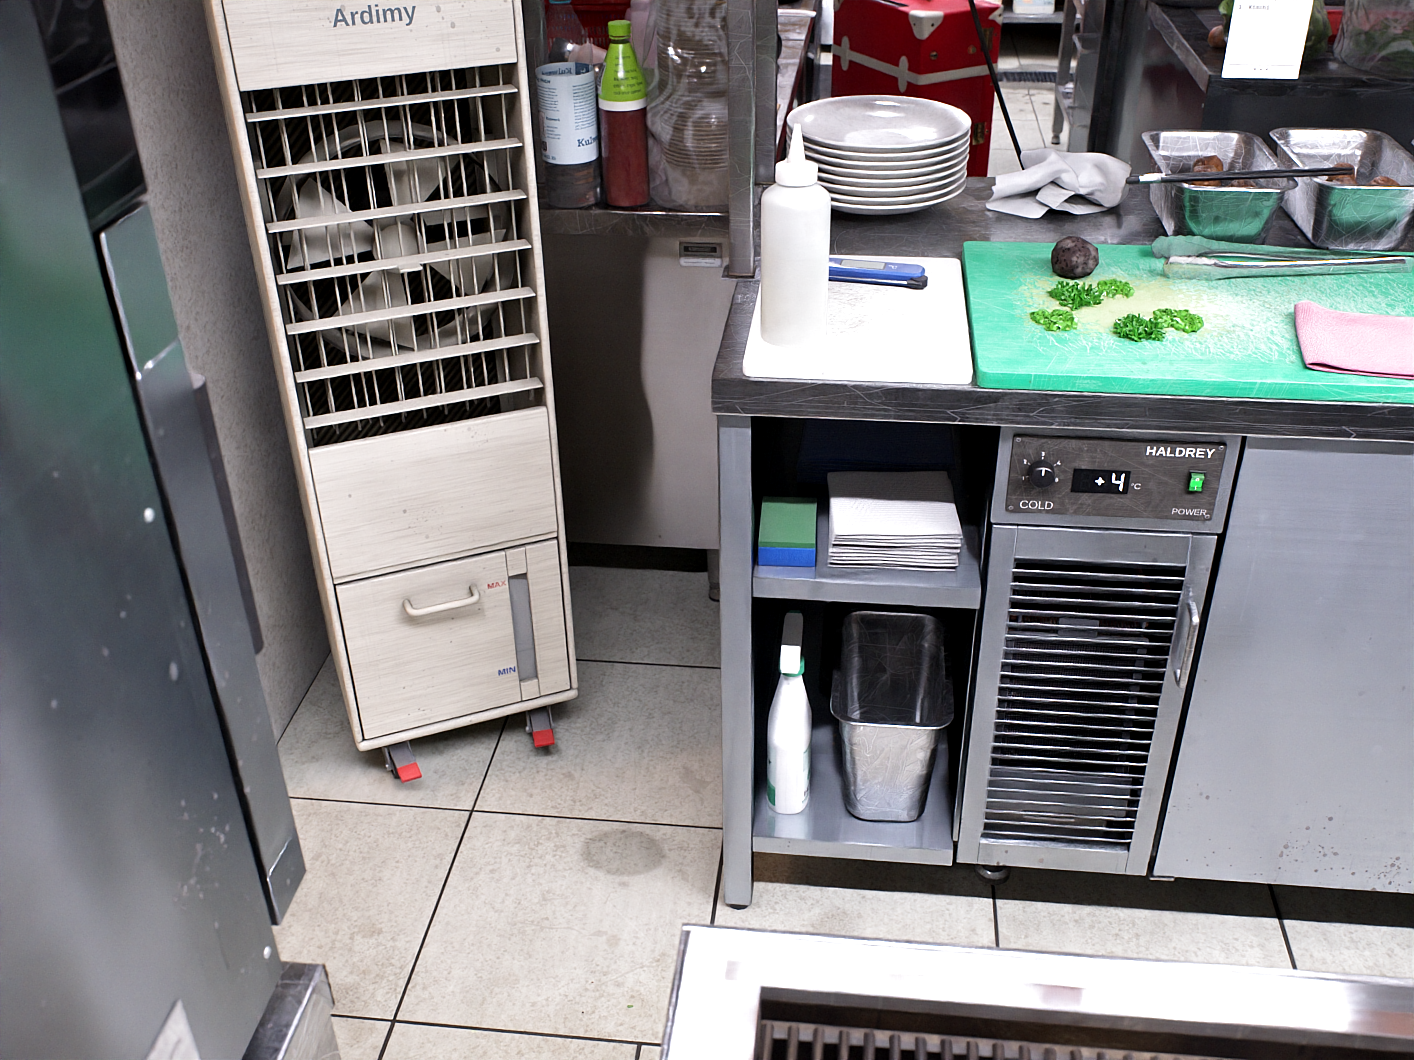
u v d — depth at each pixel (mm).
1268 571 1584
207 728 713
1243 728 1705
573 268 2293
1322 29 2605
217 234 2006
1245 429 1473
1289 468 1513
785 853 1913
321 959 1915
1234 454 1512
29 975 564
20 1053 560
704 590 2671
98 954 616
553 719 2349
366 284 1883
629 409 2419
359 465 1908
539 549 2084
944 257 1815
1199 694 1686
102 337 597
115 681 620
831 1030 793
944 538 1660
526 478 2015
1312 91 2604
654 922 1963
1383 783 1725
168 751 672
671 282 2285
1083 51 4163
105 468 604
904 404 1504
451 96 1711
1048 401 1483
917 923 1954
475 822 2141
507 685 2188
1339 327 1538
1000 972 789
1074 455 1532
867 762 1850
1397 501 1519
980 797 1813
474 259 1910
